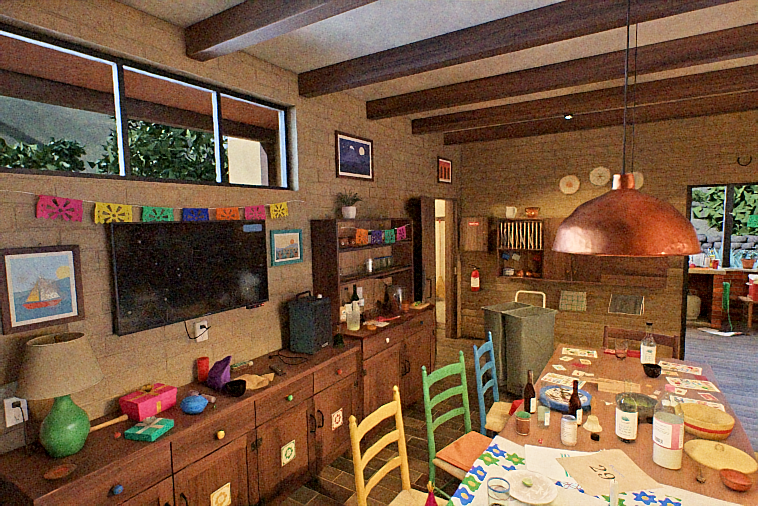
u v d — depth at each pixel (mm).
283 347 3050
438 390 4279
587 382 2553
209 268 2425
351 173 3704
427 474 2891
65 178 1872
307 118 3211
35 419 1806
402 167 4512
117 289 2000
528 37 2221
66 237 1882
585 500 1504
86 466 1609
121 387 2104
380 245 3693
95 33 1957
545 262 5174
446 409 3855
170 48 2271
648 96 3463
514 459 1756
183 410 2009
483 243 5712
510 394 4149
